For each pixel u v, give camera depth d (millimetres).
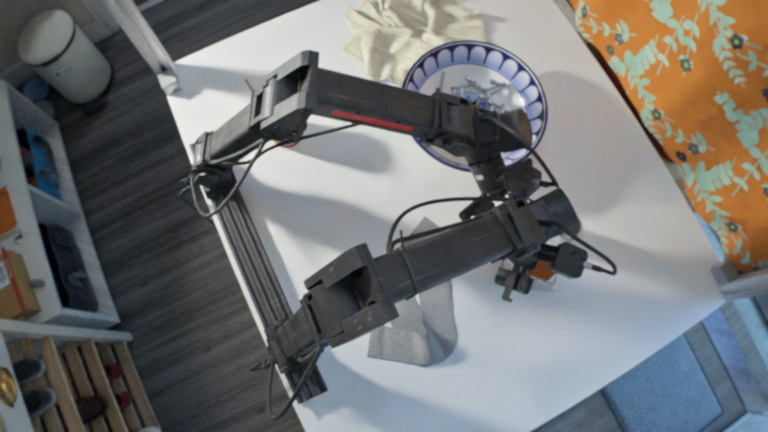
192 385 1678
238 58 1085
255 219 983
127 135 1939
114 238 1820
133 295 1762
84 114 1965
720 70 783
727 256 959
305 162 1017
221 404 1663
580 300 946
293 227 980
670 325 932
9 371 945
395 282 518
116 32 2080
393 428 878
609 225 989
